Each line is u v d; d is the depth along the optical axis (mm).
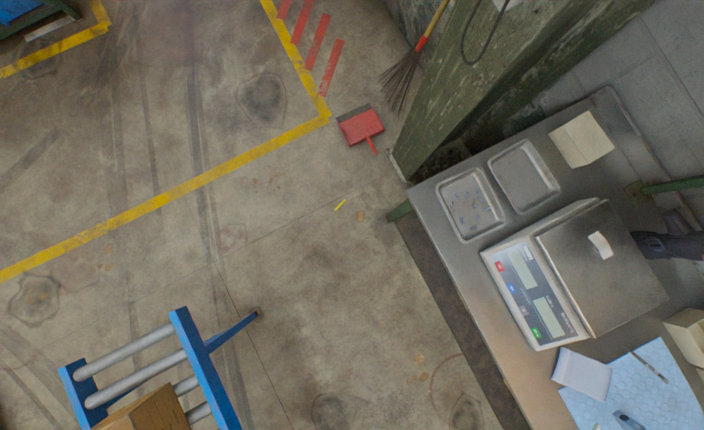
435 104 888
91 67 1717
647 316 800
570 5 657
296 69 1719
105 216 1643
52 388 1564
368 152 1677
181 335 982
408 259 1626
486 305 802
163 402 911
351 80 1714
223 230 1637
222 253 1626
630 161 832
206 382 969
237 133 1685
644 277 699
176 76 1714
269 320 1596
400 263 1624
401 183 1662
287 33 1738
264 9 1751
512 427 1361
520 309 754
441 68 761
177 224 1640
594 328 688
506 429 1360
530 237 733
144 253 1625
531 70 998
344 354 1581
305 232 1637
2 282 1611
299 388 1565
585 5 702
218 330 1590
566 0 401
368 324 1595
